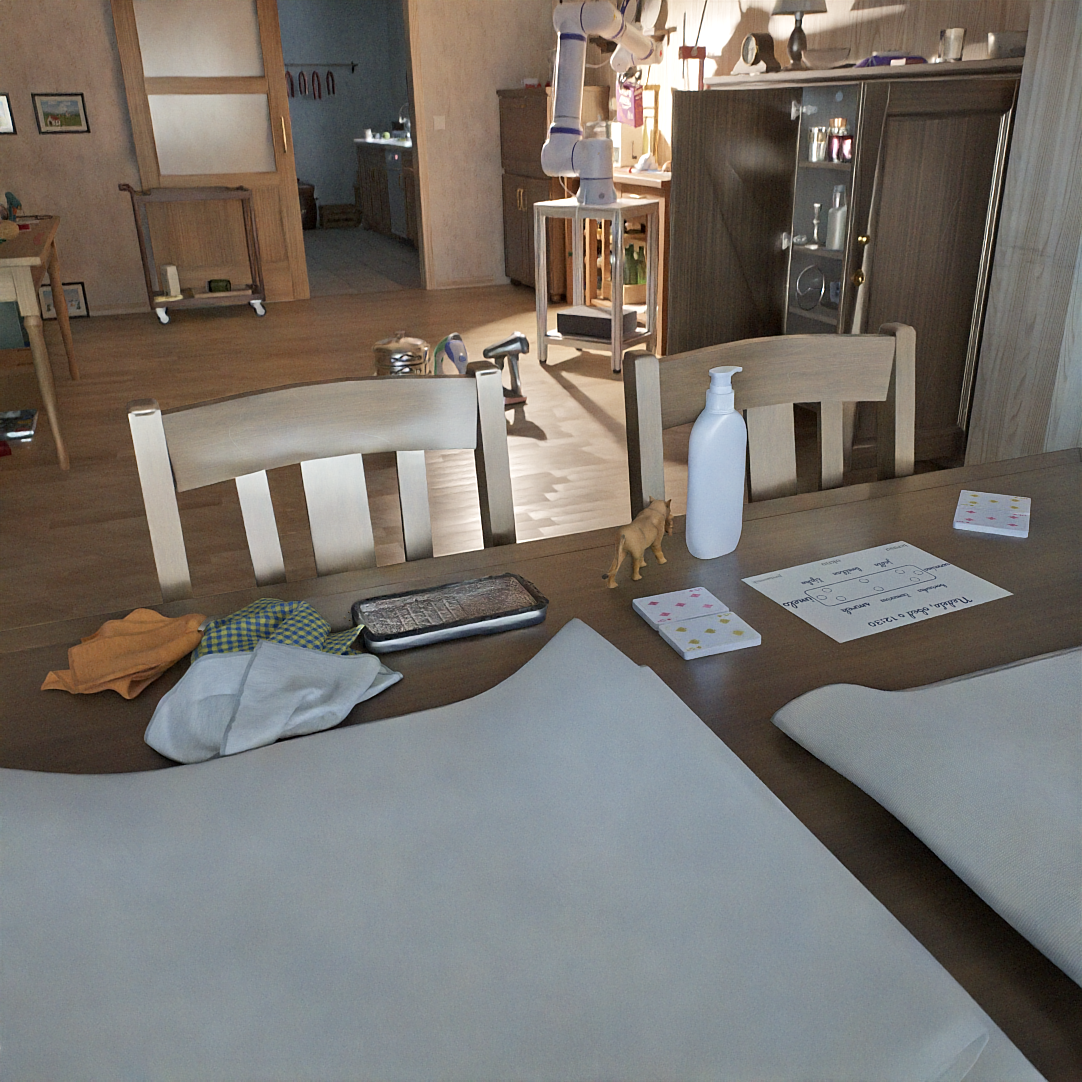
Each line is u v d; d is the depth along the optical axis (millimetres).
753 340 1289
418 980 533
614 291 4826
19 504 3444
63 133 6204
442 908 581
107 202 6429
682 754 648
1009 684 824
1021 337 2904
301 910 581
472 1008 516
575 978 533
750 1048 487
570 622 803
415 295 7148
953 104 2830
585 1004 518
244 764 715
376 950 553
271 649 855
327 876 606
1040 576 1027
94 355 5537
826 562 1065
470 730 736
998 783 641
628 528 1003
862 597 989
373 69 11112
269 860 619
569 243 6569
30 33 5988
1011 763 681
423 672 873
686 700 825
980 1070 495
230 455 1100
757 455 1327
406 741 738
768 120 3850
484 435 1189
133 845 624
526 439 4019
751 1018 501
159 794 676
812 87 3900
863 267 2910
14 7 5919
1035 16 2701
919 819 633
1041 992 552
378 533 3155
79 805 654
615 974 535
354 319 6370
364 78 11110
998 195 2992
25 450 3995
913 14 3938
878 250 2923
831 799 705
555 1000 520
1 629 2612
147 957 549
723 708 813
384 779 691
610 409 4393
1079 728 753
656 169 5633
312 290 7416
